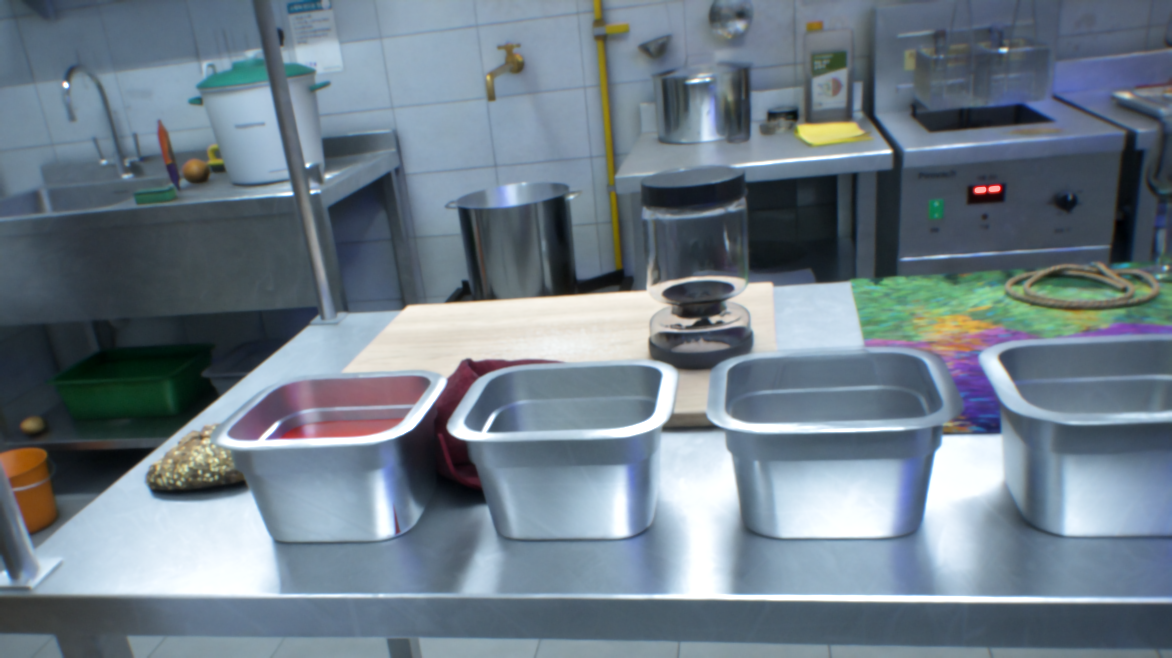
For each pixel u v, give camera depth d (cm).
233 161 281.6
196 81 320.8
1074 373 78.9
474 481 88.4
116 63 323.2
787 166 229.5
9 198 320.5
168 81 322.5
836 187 297.9
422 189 321.7
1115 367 78.1
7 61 329.8
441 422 91.1
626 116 300.6
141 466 104.3
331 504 81.7
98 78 317.1
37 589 83.0
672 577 72.9
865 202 233.4
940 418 68.6
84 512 95.6
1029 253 229.3
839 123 254.1
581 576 74.5
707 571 73.1
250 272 272.1
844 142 240.7
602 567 75.3
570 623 73.4
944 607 67.1
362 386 91.3
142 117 329.3
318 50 309.3
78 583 83.0
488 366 101.2
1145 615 64.6
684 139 267.9
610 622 72.6
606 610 72.3
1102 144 215.5
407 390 90.6
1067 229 225.6
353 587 77.1
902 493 72.1
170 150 287.8
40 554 88.7
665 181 101.4
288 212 262.8
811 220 303.2
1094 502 69.7
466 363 100.1
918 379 79.7
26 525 296.9
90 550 88.2
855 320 118.9
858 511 73.4
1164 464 67.4
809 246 290.0
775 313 124.9
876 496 72.5
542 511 78.4
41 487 297.6
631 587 72.4
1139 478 68.2
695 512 81.3
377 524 82.1
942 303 120.2
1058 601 65.4
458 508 86.9
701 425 96.1
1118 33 268.0
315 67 311.7
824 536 75.0
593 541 79.0
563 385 87.5
